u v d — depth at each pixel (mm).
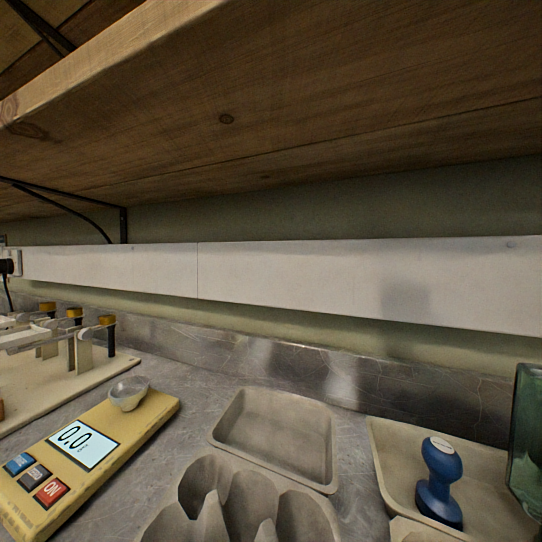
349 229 323
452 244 218
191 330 436
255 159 259
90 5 345
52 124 195
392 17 105
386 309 245
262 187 361
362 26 109
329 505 168
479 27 109
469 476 220
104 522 180
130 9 349
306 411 282
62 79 156
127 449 228
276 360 362
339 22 108
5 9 352
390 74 138
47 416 297
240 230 400
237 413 297
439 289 224
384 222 304
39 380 365
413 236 291
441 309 224
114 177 325
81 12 355
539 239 193
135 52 127
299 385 348
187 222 451
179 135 210
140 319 499
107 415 271
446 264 221
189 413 307
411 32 112
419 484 198
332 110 172
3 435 260
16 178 335
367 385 306
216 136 211
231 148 233
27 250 598
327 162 264
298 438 265
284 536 164
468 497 201
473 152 235
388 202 301
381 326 312
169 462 233
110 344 449
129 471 223
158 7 116
